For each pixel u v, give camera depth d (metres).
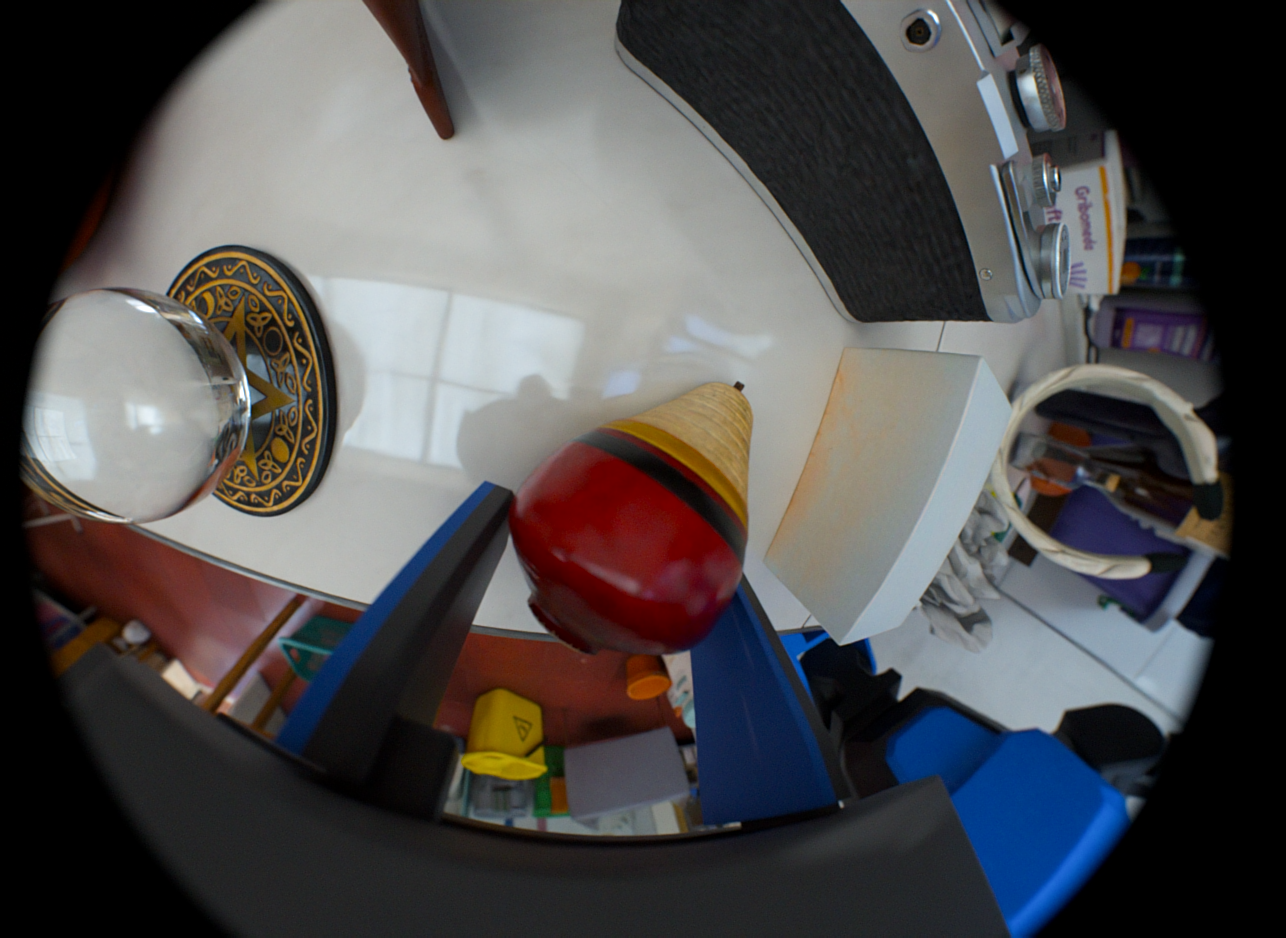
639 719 1.968
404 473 0.078
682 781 1.197
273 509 0.066
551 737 1.867
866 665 0.380
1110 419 0.089
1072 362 0.157
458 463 0.081
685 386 0.086
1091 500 0.195
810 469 0.105
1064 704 0.206
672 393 0.086
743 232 0.070
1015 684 0.317
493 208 0.056
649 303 0.075
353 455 0.071
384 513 0.080
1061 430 0.184
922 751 0.191
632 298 0.073
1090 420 0.107
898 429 0.070
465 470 0.082
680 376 0.085
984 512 0.115
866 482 0.080
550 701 1.634
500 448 0.082
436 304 0.063
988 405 0.053
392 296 0.058
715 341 0.082
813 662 0.414
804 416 0.099
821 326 0.087
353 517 0.078
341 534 0.079
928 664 0.537
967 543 0.119
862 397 0.084
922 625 0.591
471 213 0.055
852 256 0.061
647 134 0.054
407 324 0.063
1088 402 0.107
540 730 1.470
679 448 0.052
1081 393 0.114
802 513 0.106
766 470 0.105
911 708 0.250
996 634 0.398
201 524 0.060
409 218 0.051
